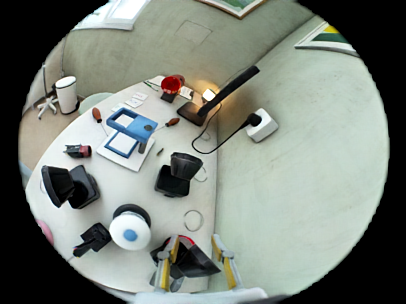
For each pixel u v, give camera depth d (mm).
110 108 272
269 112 286
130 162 223
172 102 502
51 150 87
